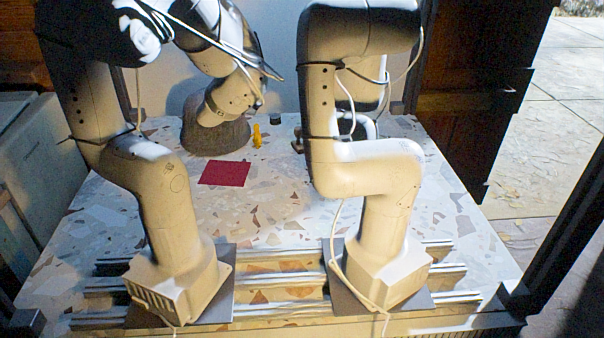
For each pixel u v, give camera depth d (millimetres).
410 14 492
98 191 920
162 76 1152
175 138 1123
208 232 815
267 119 1224
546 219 1915
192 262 611
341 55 502
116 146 524
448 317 659
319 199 908
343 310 636
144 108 1204
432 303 649
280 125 1194
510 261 759
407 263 624
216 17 482
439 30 1322
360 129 684
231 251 738
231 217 854
